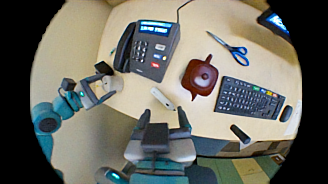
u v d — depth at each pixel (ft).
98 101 0.561
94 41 0.832
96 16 0.617
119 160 2.111
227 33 0.529
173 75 0.766
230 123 0.696
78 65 0.713
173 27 0.463
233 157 2.993
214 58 0.633
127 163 2.639
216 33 0.565
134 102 0.942
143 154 0.212
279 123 0.435
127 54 0.776
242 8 0.357
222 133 0.739
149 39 0.569
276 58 0.359
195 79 0.508
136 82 0.882
